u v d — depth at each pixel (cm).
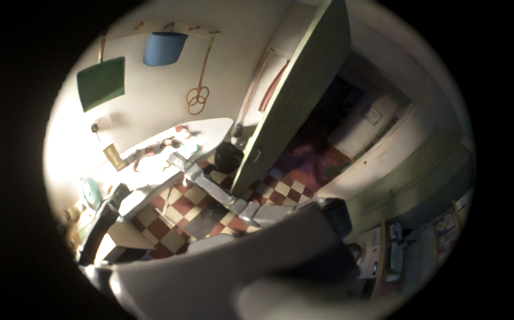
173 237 94.2
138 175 47.3
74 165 20.0
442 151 39.2
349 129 312.1
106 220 17.4
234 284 7.3
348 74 221.2
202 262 8.0
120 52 15.5
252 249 10.4
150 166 53.5
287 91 50.4
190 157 67.3
